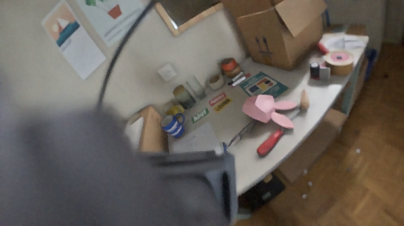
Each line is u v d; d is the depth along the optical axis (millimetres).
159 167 89
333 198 388
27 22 344
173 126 527
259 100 379
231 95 600
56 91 513
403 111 345
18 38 340
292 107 344
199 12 644
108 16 515
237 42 783
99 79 592
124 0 517
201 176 87
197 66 752
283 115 358
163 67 653
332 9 846
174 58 695
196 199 55
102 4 485
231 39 764
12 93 384
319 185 494
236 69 697
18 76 387
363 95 657
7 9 259
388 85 520
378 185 260
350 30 527
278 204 550
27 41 371
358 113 611
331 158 560
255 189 695
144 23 588
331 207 360
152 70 677
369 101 592
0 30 267
